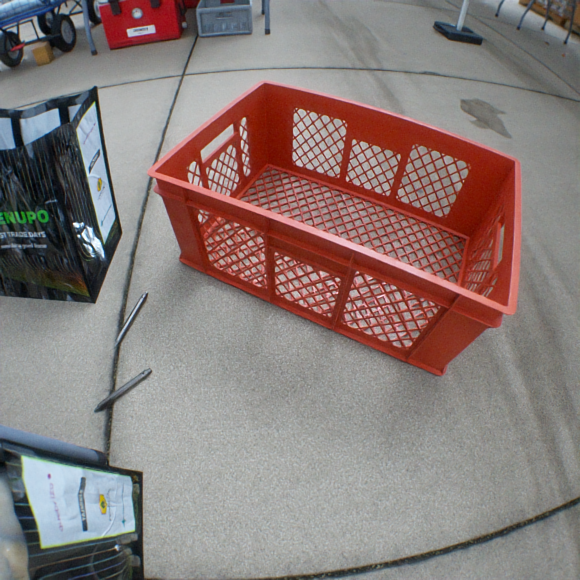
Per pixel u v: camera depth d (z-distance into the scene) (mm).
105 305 685
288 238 510
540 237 825
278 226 503
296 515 482
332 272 521
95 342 637
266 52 1455
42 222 575
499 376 610
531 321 679
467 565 424
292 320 677
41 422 539
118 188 891
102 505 348
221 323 670
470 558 430
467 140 622
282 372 617
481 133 1107
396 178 779
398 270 455
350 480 513
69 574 245
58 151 520
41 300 686
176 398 584
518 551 426
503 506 474
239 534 462
